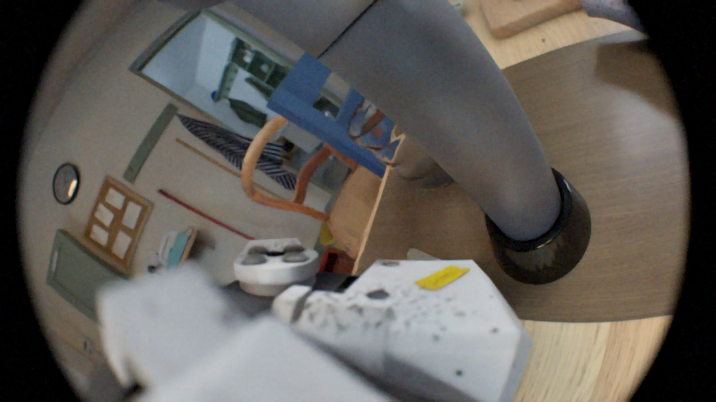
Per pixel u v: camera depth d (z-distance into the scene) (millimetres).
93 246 947
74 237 859
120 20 970
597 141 128
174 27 1391
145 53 1240
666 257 55
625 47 100
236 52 2615
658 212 69
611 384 53
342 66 66
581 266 112
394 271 59
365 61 61
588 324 91
